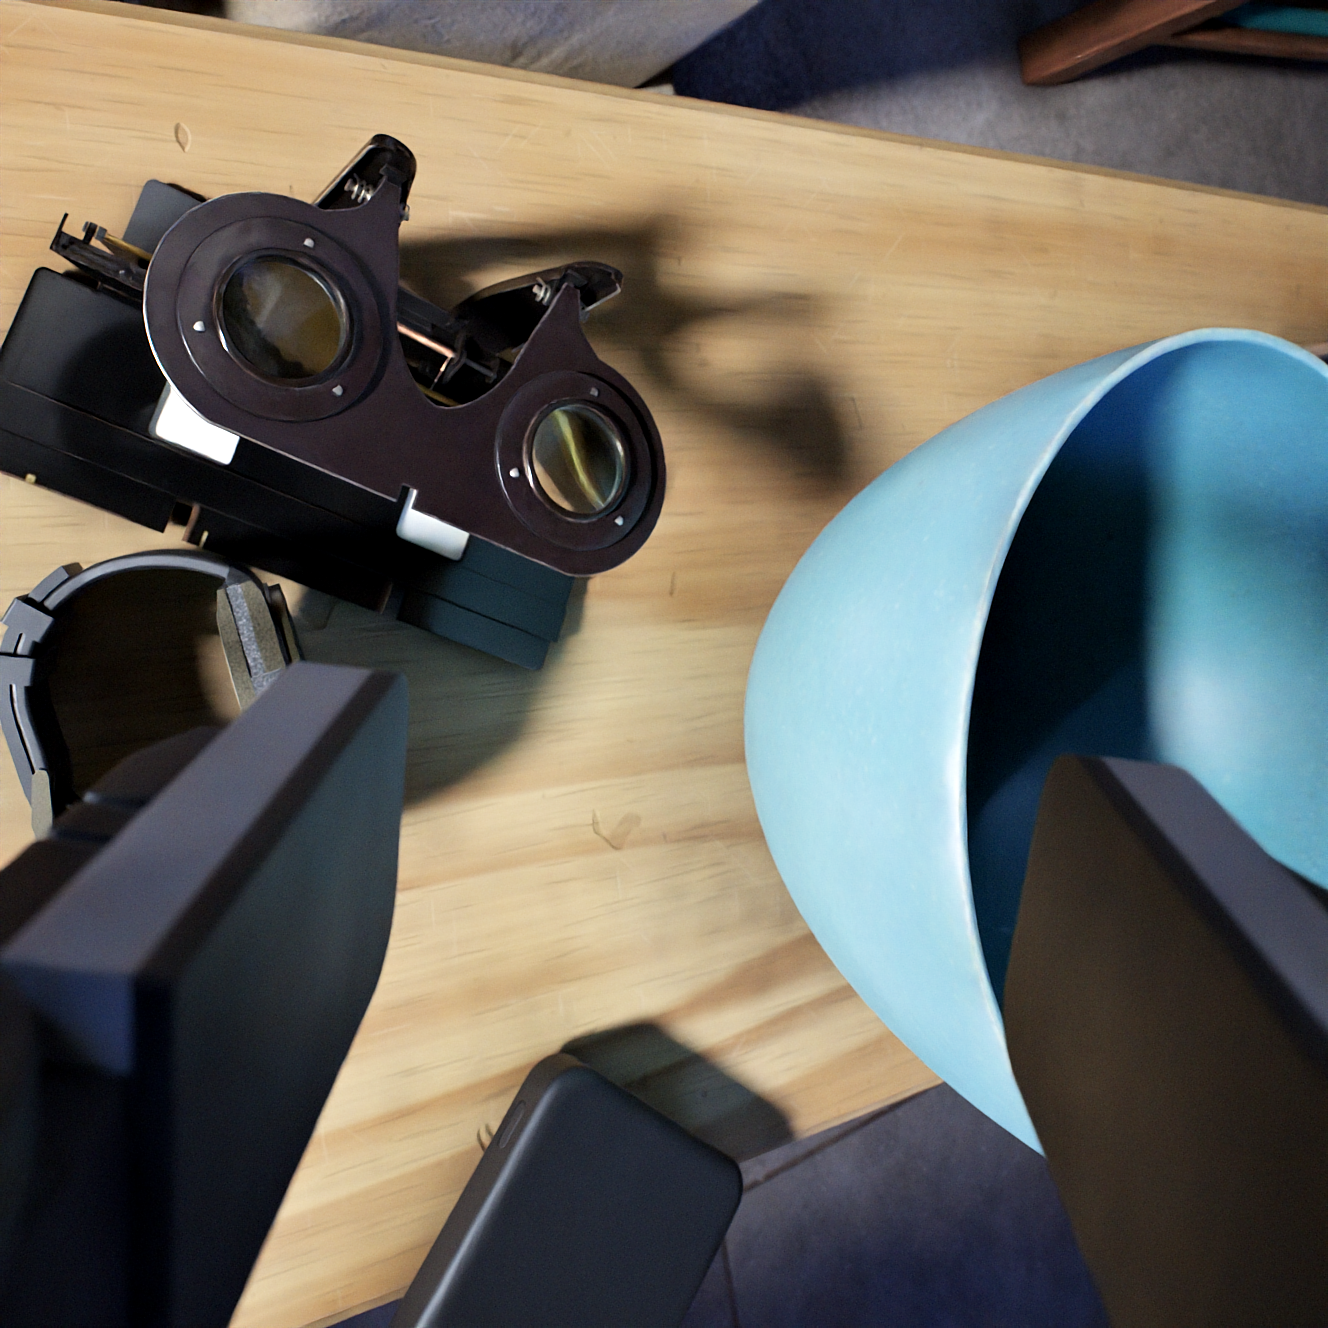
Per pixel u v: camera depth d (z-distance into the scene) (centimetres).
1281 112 151.8
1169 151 139.0
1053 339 41.1
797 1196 104.4
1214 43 122.6
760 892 33.6
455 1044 28.7
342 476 21.4
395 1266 27.7
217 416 20.3
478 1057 29.0
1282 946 5.3
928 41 119.2
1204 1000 5.3
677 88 103.1
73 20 25.3
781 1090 33.7
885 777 22.1
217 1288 5.2
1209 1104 5.2
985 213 39.7
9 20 24.7
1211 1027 5.2
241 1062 5.2
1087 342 42.1
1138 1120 5.8
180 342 20.2
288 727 6.5
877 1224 109.0
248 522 26.2
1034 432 22.7
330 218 21.9
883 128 115.5
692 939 32.4
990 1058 21.4
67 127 25.2
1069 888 7.1
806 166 35.7
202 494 25.7
